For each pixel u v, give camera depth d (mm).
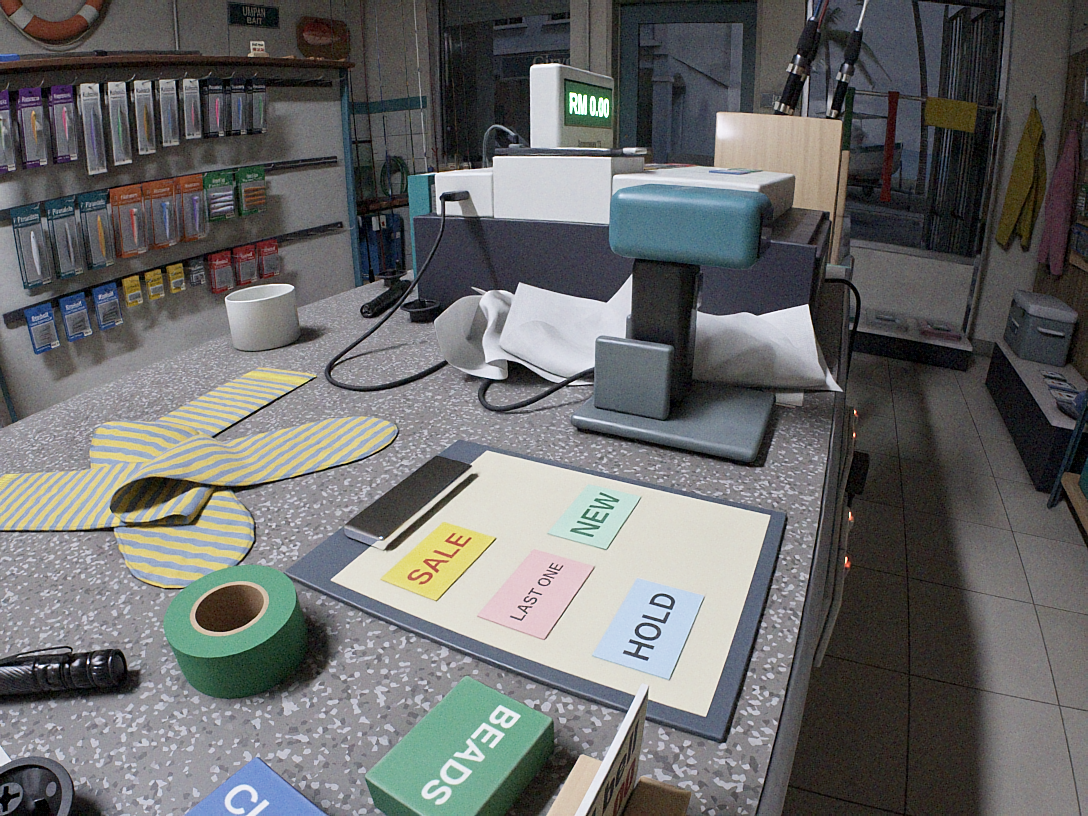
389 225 4714
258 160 1931
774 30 3254
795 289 490
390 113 4621
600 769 119
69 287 1433
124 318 1616
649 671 216
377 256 4769
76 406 449
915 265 3462
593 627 239
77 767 165
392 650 230
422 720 180
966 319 3217
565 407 437
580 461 367
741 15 3425
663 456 372
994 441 2388
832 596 513
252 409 432
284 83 1925
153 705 195
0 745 165
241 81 1714
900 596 1552
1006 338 2721
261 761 161
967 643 1367
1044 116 2754
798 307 488
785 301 498
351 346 534
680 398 400
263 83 1794
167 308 1749
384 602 250
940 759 1076
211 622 224
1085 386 2199
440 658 227
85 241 1430
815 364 462
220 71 1689
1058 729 1085
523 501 322
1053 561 1628
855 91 3004
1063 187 2533
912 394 2860
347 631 238
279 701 203
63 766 164
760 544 285
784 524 306
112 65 1339
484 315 540
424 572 268
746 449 355
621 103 4009
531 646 229
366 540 284
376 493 334
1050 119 2743
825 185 948
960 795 991
